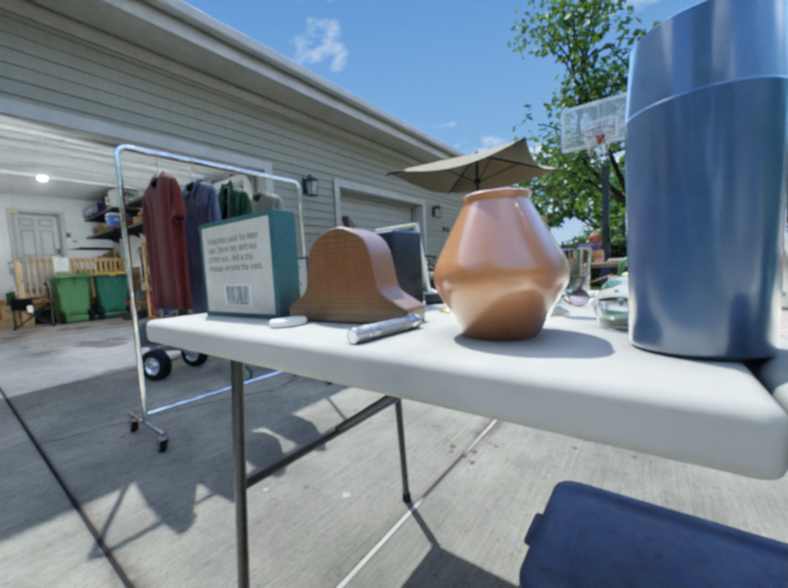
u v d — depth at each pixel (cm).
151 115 332.3
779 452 17.9
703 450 19.6
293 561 98.1
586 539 65.8
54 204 860.7
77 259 801.1
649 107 27.1
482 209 35.6
